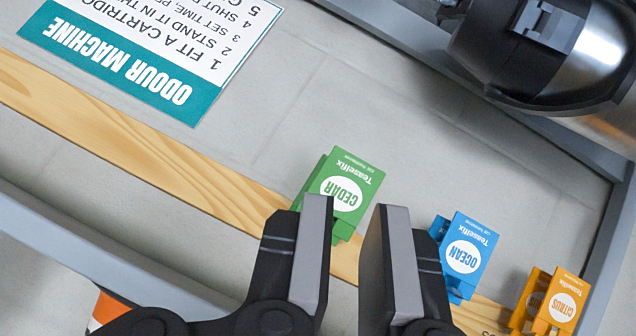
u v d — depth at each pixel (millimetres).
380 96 659
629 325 692
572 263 685
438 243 548
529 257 667
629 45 412
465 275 505
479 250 516
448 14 493
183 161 538
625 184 697
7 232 266
